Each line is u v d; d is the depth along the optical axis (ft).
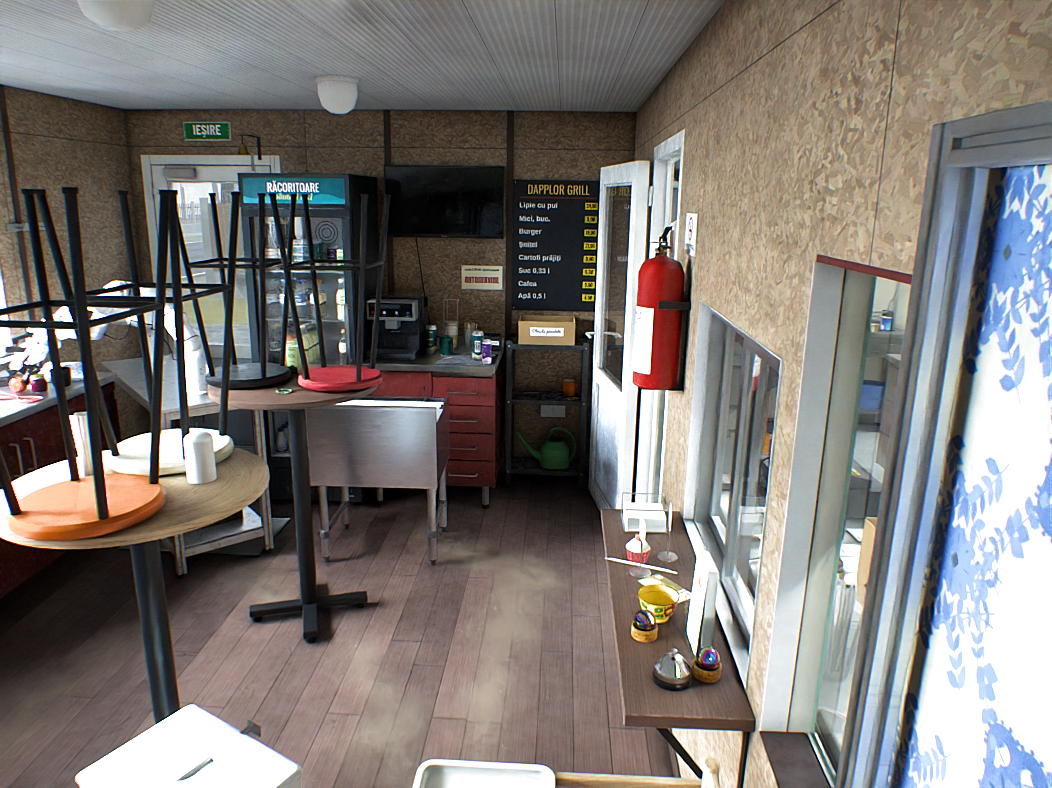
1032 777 1.401
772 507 4.497
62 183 12.860
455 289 15.183
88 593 10.867
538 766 4.340
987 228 1.646
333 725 8.249
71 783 7.302
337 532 13.066
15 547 9.980
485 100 12.877
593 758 7.825
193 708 6.121
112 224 14.369
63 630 9.916
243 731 5.860
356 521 13.527
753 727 4.703
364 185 13.495
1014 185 1.537
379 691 8.847
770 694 4.480
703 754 6.261
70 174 13.064
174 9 6.770
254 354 13.357
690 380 7.489
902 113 2.870
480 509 14.152
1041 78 2.010
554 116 14.244
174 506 5.720
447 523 13.514
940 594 1.806
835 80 3.608
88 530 5.091
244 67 9.829
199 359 11.450
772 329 4.609
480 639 9.948
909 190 2.799
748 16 5.411
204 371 11.568
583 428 14.866
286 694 8.752
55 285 12.776
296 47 8.493
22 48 8.545
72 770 7.472
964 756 1.635
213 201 9.657
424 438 11.221
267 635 9.935
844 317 3.899
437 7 6.650
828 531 4.204
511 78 10.504
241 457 6.830
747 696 4.919
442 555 12.293
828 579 4.278
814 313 3.897
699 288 7.131
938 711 1.784
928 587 1.877
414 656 9.547
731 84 5.937
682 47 8.185
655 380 7.811
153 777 5.353
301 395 9.007
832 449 4.082
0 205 11.423
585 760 7.795
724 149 6.150
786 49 4.441
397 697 8.746
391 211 14.617
